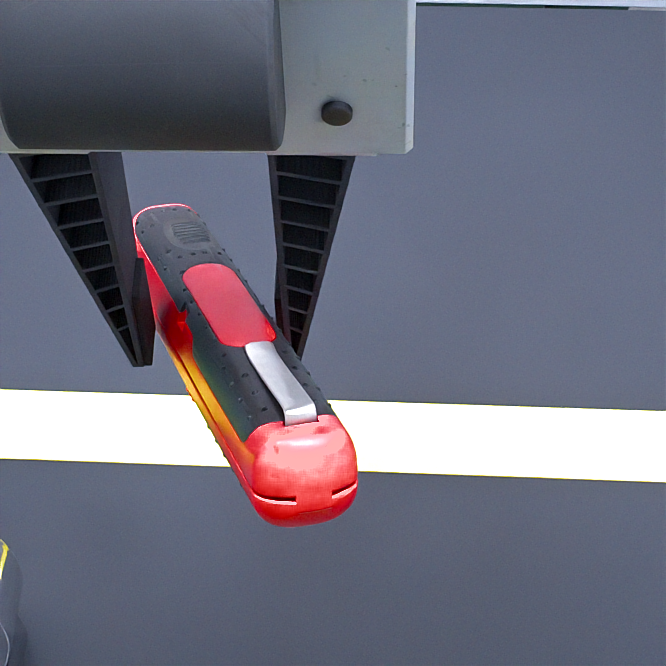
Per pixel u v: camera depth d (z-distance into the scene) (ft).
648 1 2.552
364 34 1.159
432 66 2.479
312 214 1.434
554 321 2.120
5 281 2.201
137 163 2.352
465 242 2.223
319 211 1.438
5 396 2.063
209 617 1.835
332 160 1.386
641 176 2.300
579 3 2.563
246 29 1.087
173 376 2.078
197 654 1.804
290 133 1.239
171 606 1.847
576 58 2.481
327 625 1.824
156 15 1.089
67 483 1.968
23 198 2.310
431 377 2.063
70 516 1.935
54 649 1.814
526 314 2.130
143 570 1.881
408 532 1.905
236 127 1.125
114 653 1.808
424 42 2.519
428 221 2.253
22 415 2.041
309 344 2.107
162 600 1.852
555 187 2.291
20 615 1.845
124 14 1.089
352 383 2.060
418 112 2.408
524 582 1.853
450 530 1.905
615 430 1.996
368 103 1.212
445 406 2.030
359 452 1.985
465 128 2.381
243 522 1.922
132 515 1.933
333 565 1.877
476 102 2.419
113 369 2.089
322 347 2.103
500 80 2.452
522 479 1.951
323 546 1.895
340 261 2.206
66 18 1.091
